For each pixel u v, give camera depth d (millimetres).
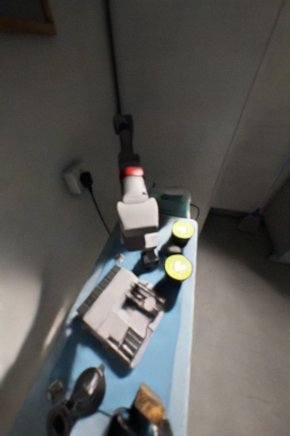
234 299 1285
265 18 455
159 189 726
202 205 994
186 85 608
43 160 403
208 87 594
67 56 417
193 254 611
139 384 379
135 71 622
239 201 1744
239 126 653
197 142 742
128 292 502
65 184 495
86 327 459
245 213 1819
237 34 489
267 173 1455
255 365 1014
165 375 387
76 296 680
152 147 821
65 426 279
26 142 353
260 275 1404
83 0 435
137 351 409
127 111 733
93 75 530
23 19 289
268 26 463
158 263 567
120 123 528
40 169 399
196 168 833
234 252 1575
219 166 791
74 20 418
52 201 456
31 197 389
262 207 1716
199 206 1007
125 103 712
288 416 869
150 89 649
